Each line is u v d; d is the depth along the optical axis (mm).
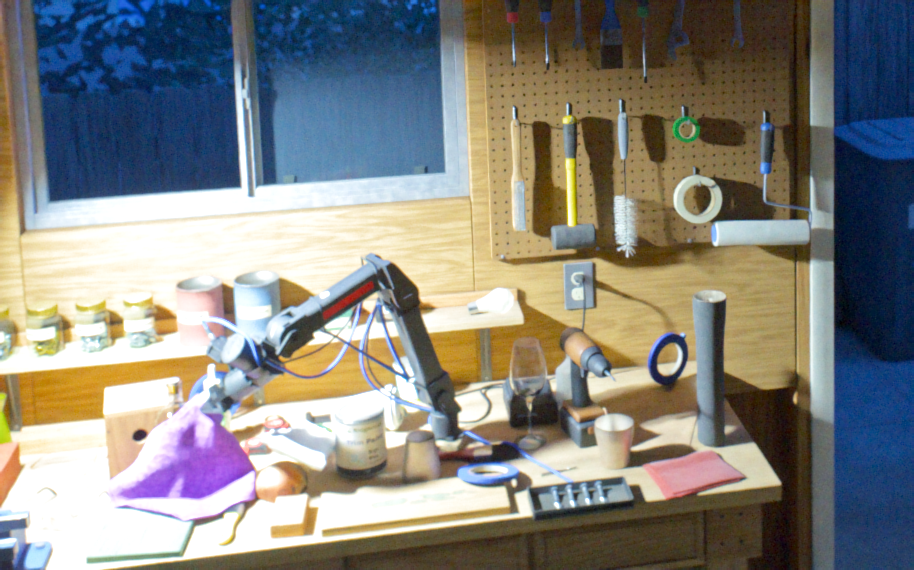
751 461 2845
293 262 3143
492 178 3188
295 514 2611
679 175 3281
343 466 2810
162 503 2656
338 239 3157
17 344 3030
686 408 3101
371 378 3217
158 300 3092
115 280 3067
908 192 5427
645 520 2721
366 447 2800
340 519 2611
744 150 3306
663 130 3258
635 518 2693
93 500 2741
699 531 2749
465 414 3098
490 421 3059
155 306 3092
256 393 3162
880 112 6085
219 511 2656
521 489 2748
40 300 3039
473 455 2869
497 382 3268
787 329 3418
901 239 5453
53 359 2956
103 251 3053
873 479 4588
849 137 5682
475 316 3156
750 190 3323
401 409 3047
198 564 2526
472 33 3158
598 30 3193
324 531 2579
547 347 3295
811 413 3457
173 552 2518
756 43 3277
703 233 3313
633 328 3334
